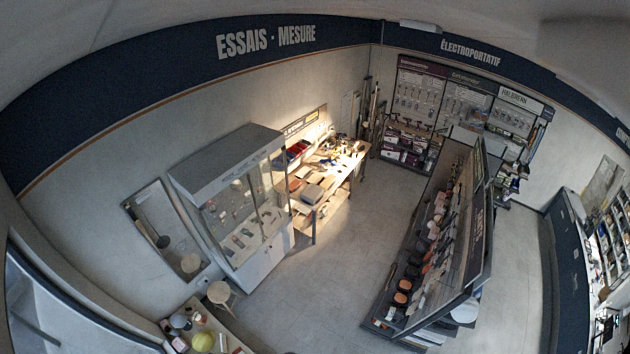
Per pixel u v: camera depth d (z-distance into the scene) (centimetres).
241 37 166.5
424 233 228.9
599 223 126.5
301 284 265.8
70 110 75.0
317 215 339.2
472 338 175.1
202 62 147.0
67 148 79.1
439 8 47.8
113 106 101.1
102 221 111.3
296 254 303.5
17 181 46.0
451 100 360.0
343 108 392.5
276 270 282.1
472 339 174.0
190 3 41.6
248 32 170.0
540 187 302.6
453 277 125.1
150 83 118.6
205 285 232.7
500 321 180.1
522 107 262.2
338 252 305.5
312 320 225.9
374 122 452.6
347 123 432.8
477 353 155.7
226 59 164.2
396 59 387.2
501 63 266.1
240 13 124.2
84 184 94.8
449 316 121.6
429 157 409.0
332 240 322.8
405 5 59.3
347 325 219.2
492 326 178.7
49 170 69.1
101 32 33.7
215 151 175.4
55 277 58.2
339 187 390.0
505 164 324.6
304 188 288.1
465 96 338.3
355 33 332.4
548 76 211.5
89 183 98.3
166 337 163.0
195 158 167.6
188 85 145.1
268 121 239.4
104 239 114.0
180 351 148.6
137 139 124.2
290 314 232.0
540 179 297.5
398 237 321.7
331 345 199.6
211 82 161.5
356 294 252.2
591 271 104.6
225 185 157.6
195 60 141.2
